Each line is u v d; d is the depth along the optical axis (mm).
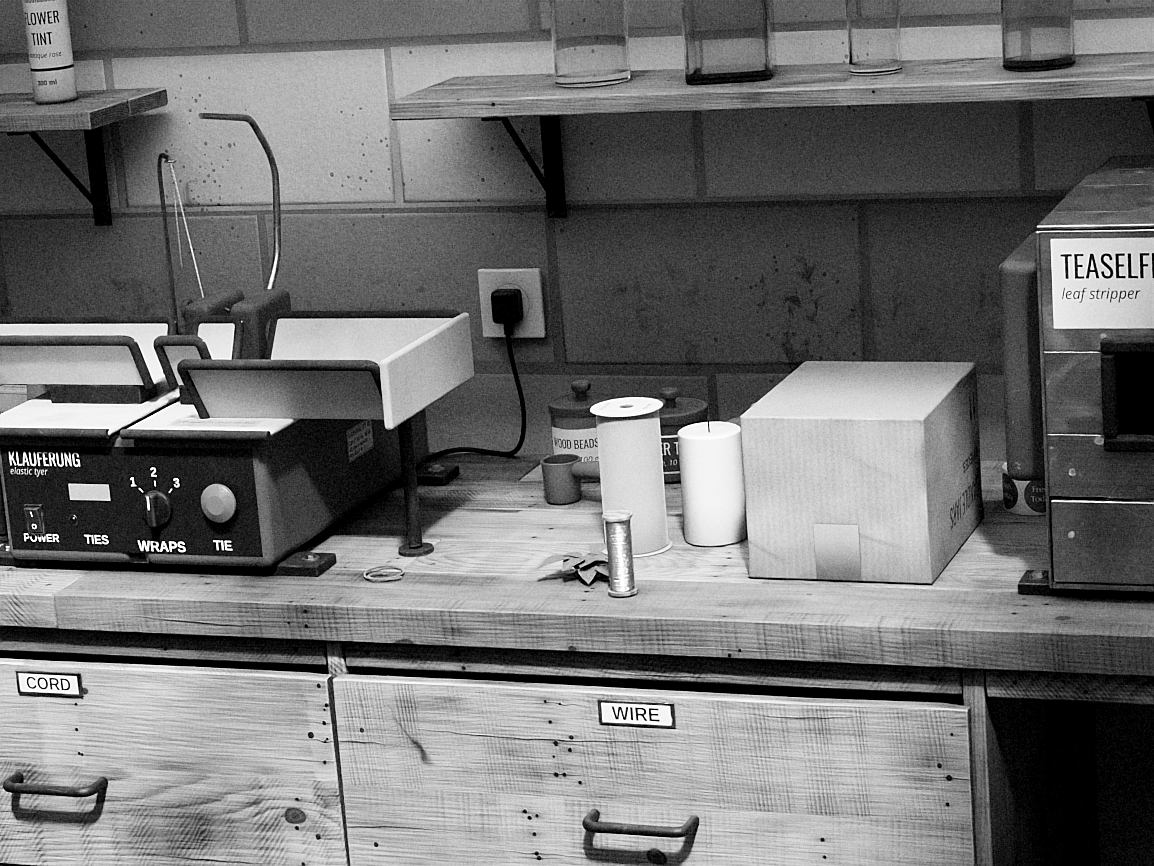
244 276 3615
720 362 3408
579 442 3335
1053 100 3189
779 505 2897
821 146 3299
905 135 3260
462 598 2947
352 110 3503
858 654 2763
